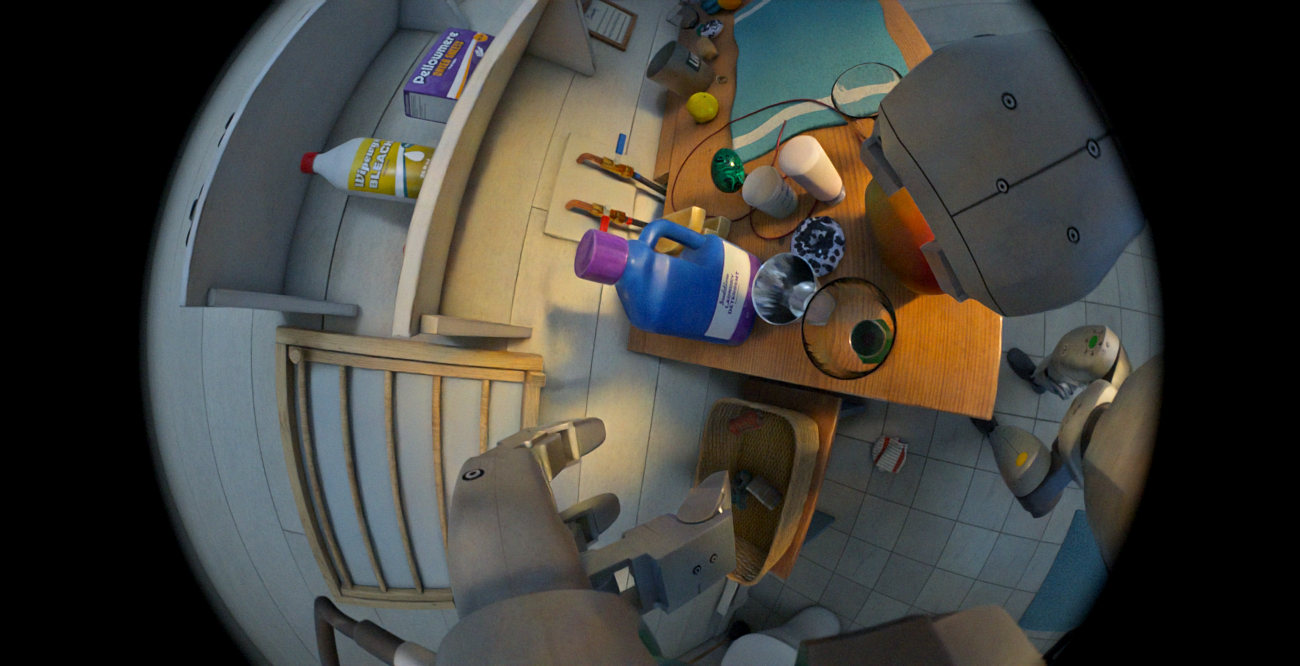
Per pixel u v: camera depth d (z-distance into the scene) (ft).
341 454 1.190
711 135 1.793
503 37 0.739
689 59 1.635
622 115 2.156
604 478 2.416
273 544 0.672
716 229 1.586
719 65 1.765
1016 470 0.679
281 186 0.621
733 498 2.849
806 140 0.855
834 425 2.356
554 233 1.925
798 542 2.388
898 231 0.656
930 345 0.771
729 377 3.197
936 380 0.742
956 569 1.688
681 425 2.859
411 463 1.492
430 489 1.564
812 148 0.838
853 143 0.997
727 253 1.242
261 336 0.816
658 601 0.258
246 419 0.705
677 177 2.087
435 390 1.526
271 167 0.472
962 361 0.667
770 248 1.391
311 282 1.050
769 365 1.348
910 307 0.841
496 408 1.829
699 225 1.510
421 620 1.417
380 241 1.314
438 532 1.580
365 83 0.923
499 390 1.834
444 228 1.134
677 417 2.818
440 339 1.620
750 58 1.473
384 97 1.064
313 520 0.951
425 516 1.531
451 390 1.648
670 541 0.276
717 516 0.311
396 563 1.352
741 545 2.771
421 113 0.947
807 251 1.116
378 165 0.838
